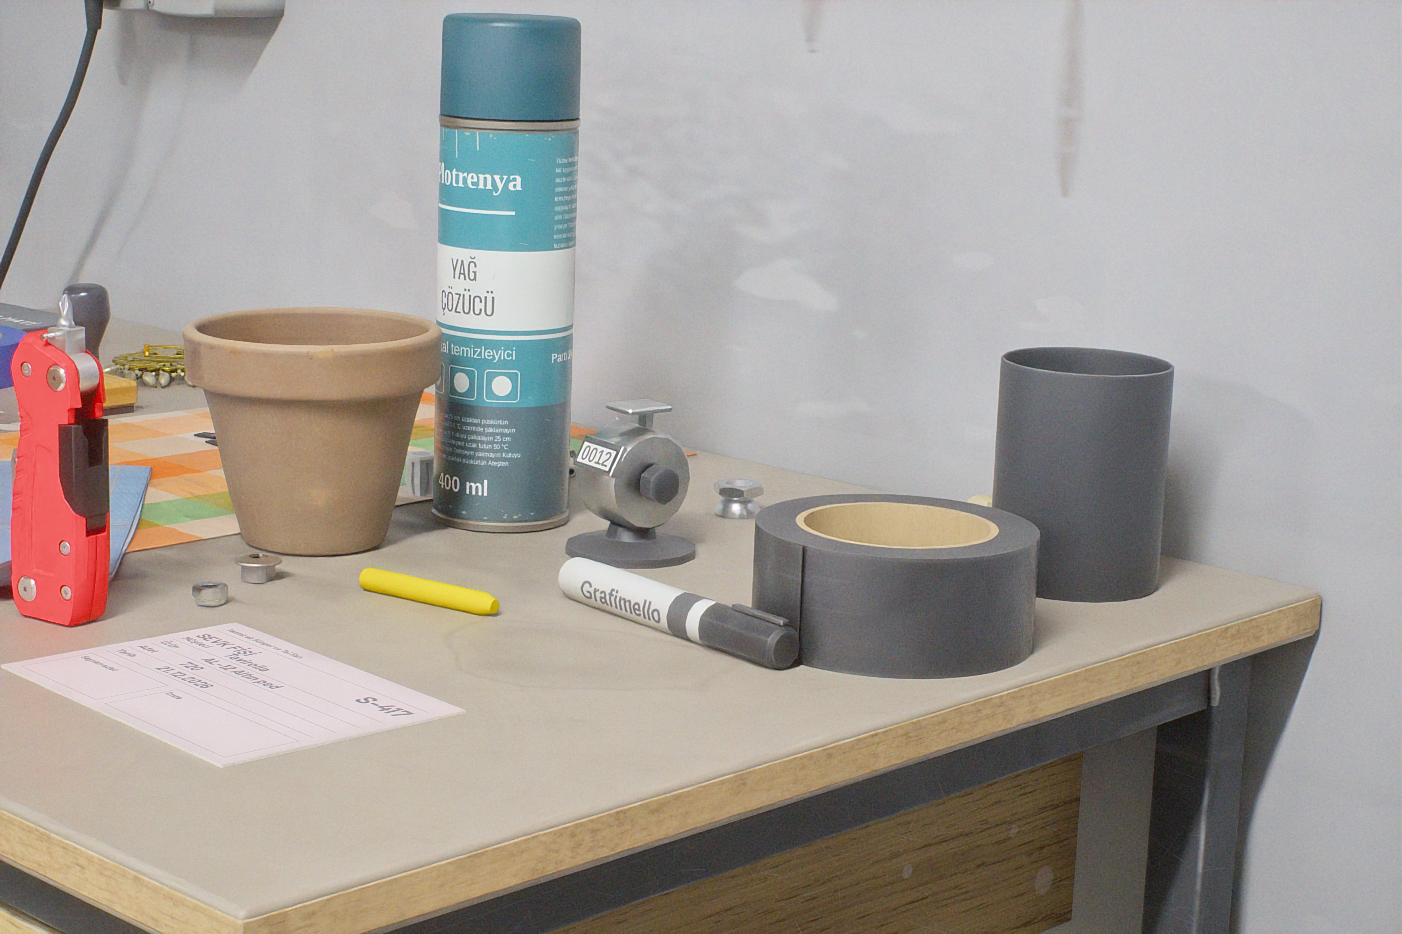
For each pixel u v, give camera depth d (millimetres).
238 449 1174
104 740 922
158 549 1191
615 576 1107
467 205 1220
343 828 844
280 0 1663
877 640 1033
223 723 942
